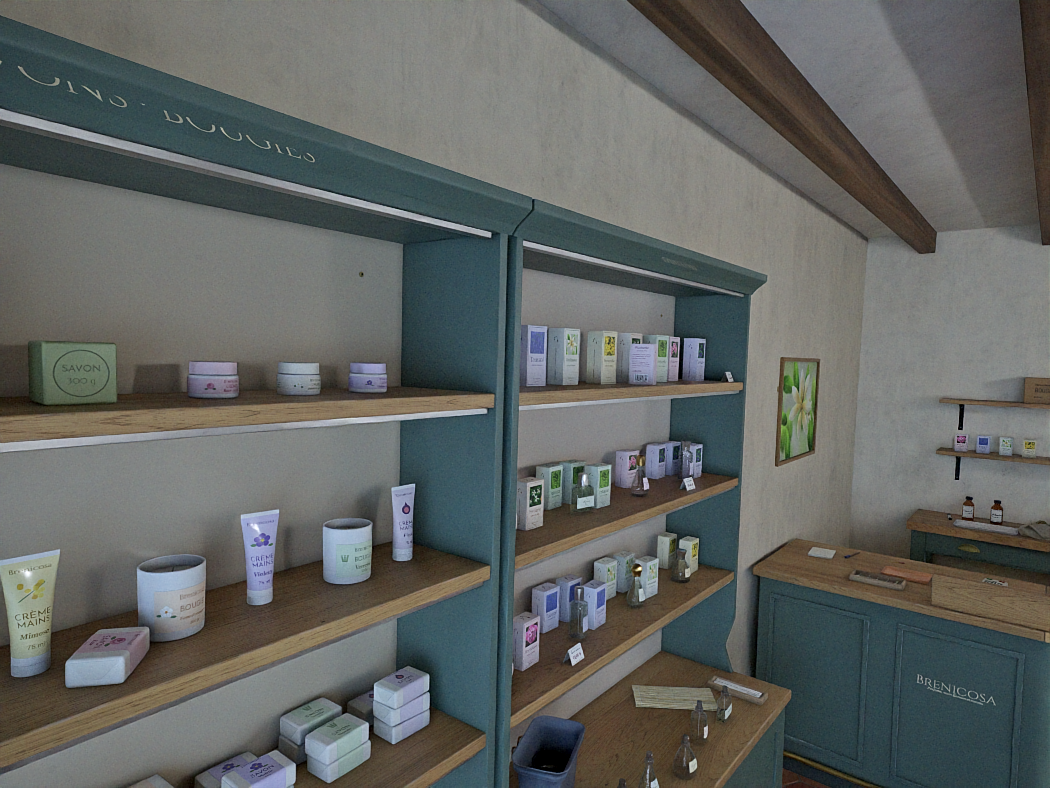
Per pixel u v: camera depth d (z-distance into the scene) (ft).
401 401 3.312
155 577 2.798
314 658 3.979
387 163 2.952
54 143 2.375
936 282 14.263
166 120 2.299
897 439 14.809
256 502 3.618
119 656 2.470
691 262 5.546
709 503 7.323
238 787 3.159
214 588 3.467
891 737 9.023
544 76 5.467
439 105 4.576
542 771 4.734
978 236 13.798
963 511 13.652
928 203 11.706
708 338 7.260
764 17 5.506
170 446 3.246
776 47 5.958
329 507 3.991
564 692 4.666
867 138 8.392
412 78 4.375
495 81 5.005
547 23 5.454
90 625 2.986
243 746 3.658
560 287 5.719
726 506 7.207
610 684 6.853
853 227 13.882
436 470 4.196
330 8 3.868
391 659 4.461
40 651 2.547
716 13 4.931
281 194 3.023
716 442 7.248
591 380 5.557
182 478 3.301
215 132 2.424
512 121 5.187
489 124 4.982
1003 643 8.234
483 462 3.950
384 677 4.423
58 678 2.518
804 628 9.645
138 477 3.143
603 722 6.207
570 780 5.115
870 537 15.215
